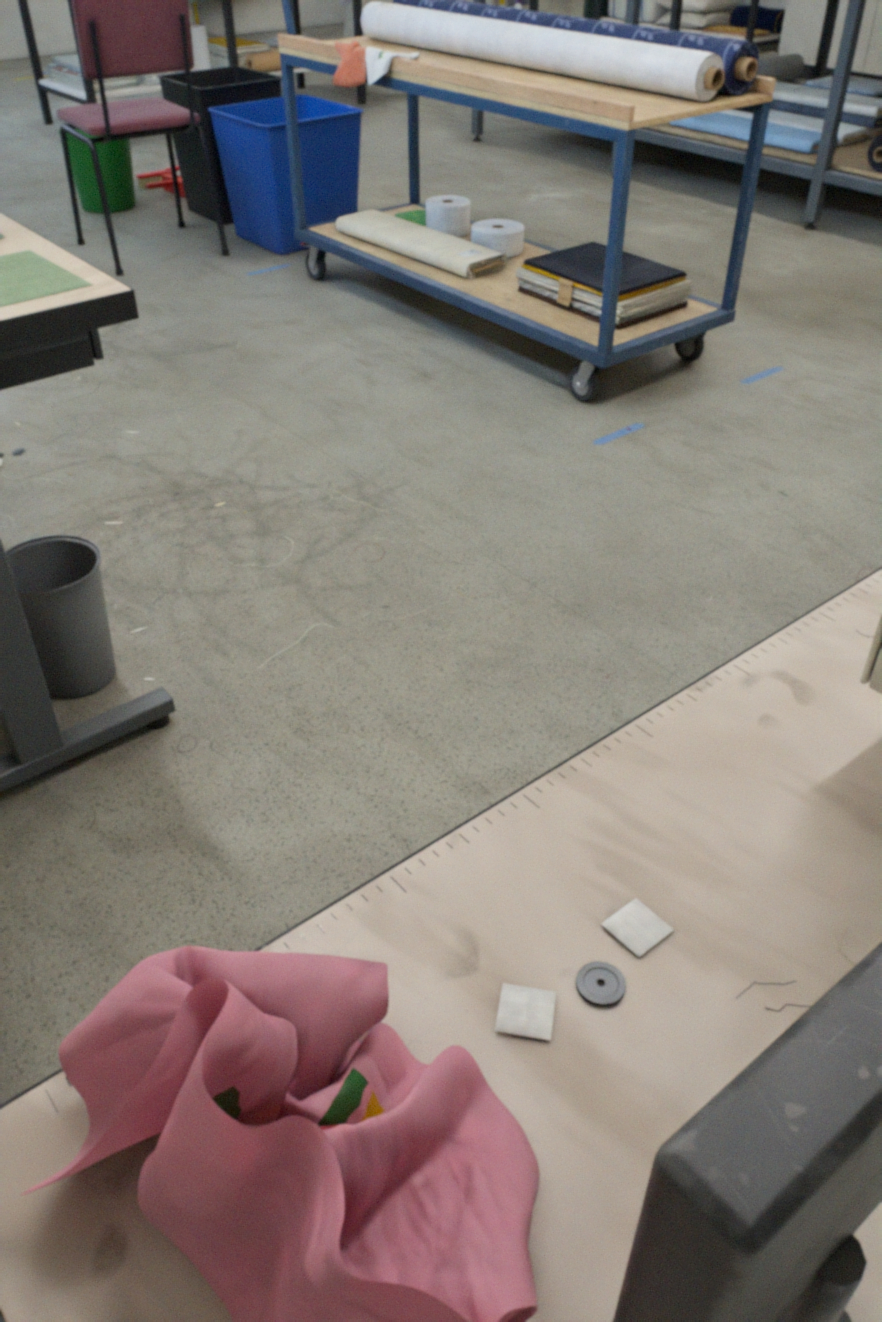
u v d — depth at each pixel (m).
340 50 3.005
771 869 0.581
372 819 1.642
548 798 0.625
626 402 2.860
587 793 0.629
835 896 0.566
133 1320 0.405
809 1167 0.237
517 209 4.371
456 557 2.243
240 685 1.905
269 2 8.460
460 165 4.972
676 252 3.904
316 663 1.955
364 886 0.574
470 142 5.354
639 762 0.650
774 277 3.676
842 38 3.729
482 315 2.988
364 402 2.867
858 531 2.321
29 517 2.384
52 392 2.928
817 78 5.321
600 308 2.839
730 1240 0.228
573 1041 0.499
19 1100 0.476
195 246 3.987
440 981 0.525
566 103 2.455
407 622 2.057
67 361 1.444
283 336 3.254
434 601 2.113
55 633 1.770
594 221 4.228
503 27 2.884
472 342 3.209
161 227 4.187
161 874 1.556
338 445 2.663
